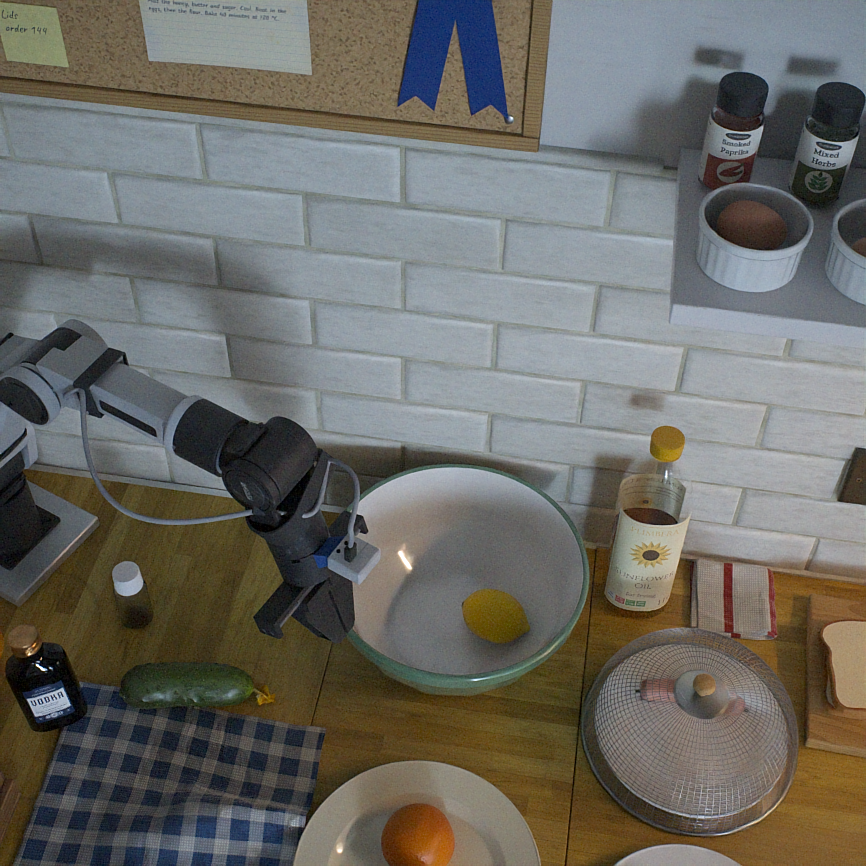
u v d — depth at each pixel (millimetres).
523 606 1481
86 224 1338
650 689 1348
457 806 1331
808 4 1046
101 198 1305
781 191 1043
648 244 1236
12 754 1377
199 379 1482
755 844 1326
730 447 1425
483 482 1491
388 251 1295
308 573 1197
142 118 1229
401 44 1116
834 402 1346
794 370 1323
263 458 1121
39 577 1516
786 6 1050
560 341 1346
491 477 1486
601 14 1082
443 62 1117
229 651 1470
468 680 1296
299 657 1466
